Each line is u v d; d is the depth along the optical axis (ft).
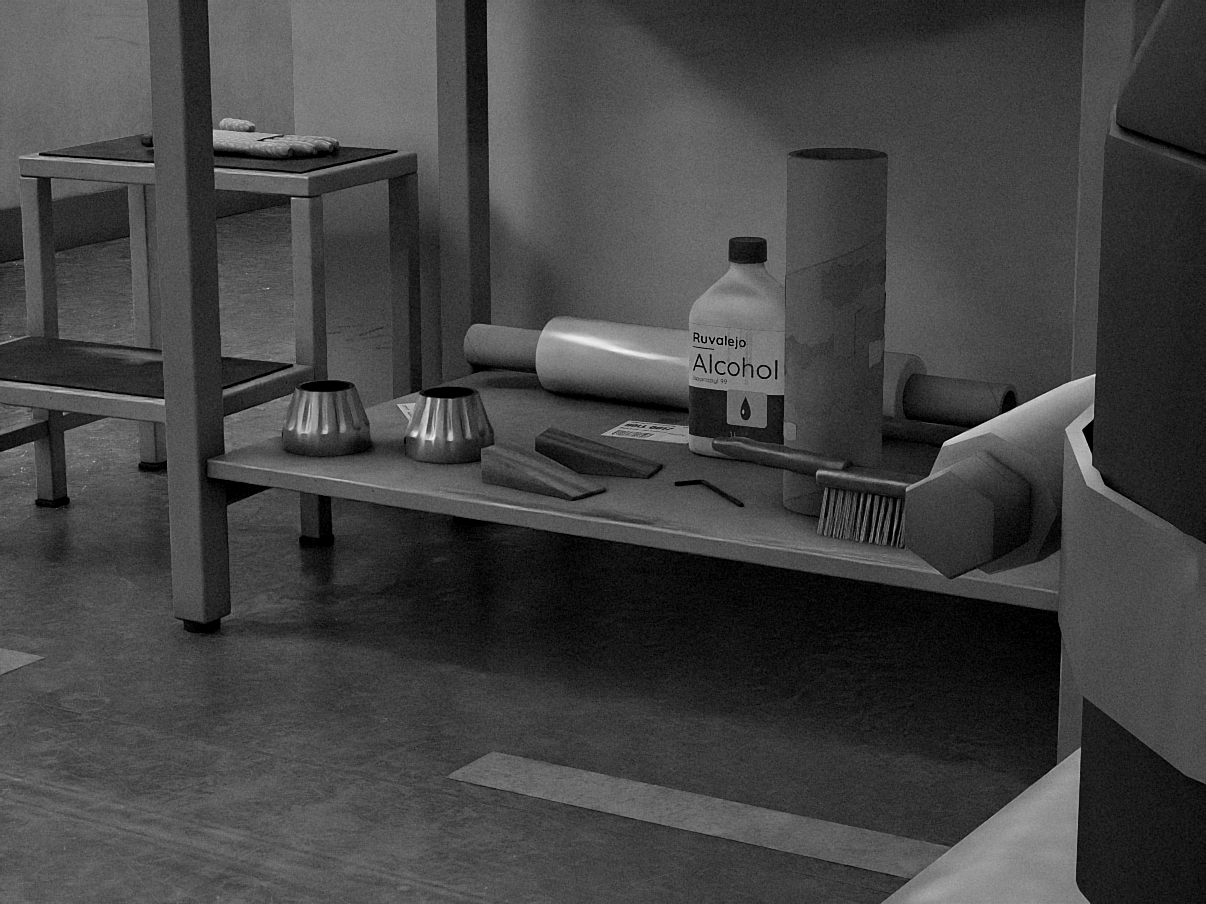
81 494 11.308
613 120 10.494
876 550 8.121
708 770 8.087
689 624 9.505
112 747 8.306
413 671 9.011
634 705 8.666
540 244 10.786
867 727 8.452
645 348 9.903
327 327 11.430
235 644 9.305
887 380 9.404
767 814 7.733
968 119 9.721
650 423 9.753
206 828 7.652
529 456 8.934
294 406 9.349
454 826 7.658
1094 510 0.490
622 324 10.054
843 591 9.889
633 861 7.402
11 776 8.064
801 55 10.016
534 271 10.827
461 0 10.296
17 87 16.871
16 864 7.401
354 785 7.978
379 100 11.052
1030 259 9.706
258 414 12.750
